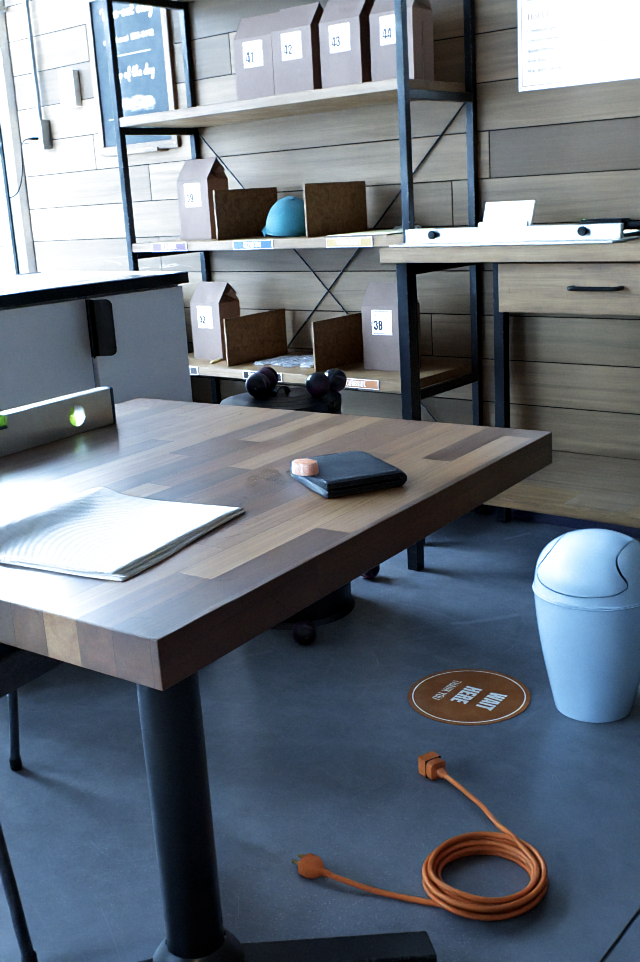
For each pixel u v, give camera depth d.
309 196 3.202
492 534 3.251
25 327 2.336
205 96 3.787
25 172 4.538
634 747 1.987
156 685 0.753
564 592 1.999
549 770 1.928
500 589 2.806
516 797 1.850
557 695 2.118
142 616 0.784
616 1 2.791
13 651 1.484
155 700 1.249
